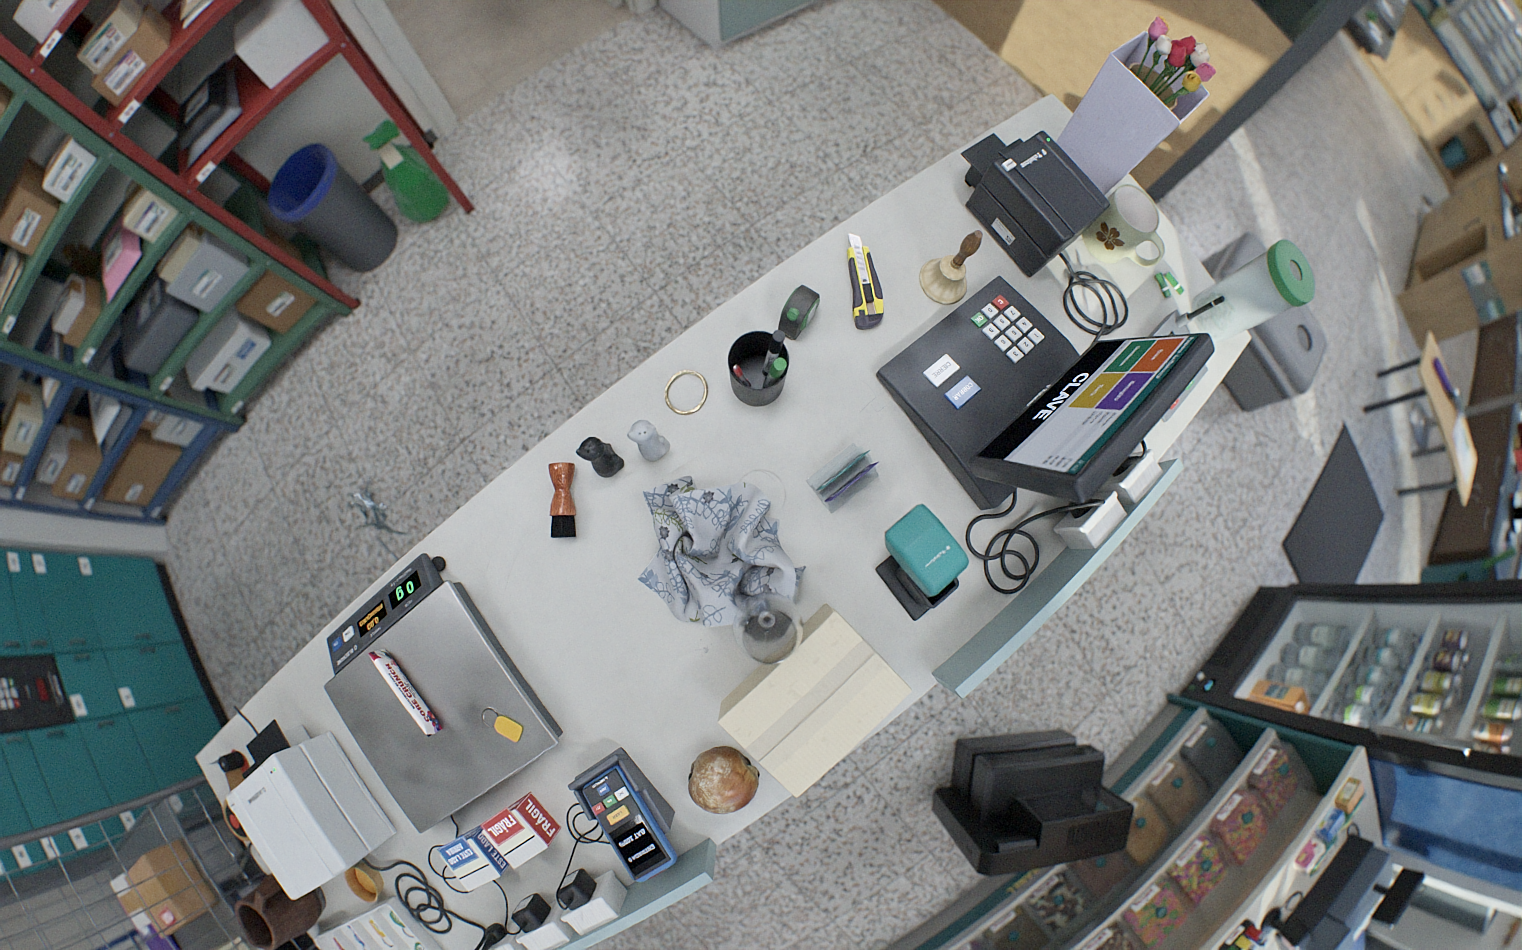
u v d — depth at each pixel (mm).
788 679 699
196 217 1023
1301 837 717
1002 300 841
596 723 783
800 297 809
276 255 1363
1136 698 1621
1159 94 674
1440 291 1532
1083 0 1466
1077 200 761
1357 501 1706
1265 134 2012
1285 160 1990
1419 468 1732
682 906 1529
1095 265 893
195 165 941
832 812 1583
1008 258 892
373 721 722
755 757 682
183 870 592
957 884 1532
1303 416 1773
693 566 761
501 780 713
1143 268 894
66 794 642
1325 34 771
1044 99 951
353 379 1797
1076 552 770
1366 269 1905
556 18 2049
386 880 728
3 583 736
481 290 1841
